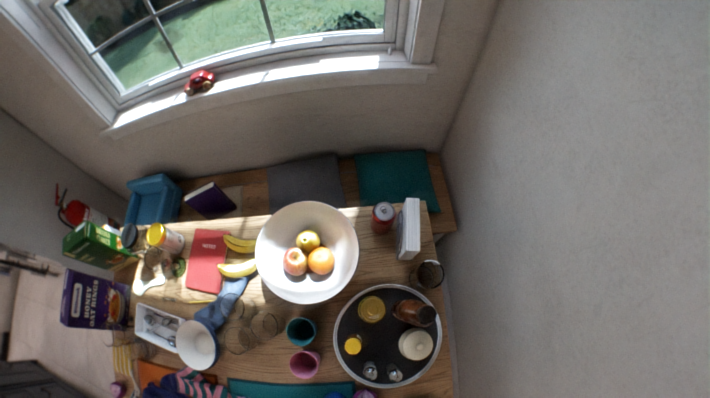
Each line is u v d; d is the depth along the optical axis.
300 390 0.561
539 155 0.515
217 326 0.619
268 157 1.159
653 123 0.179
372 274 0.706
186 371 0.558
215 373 0.570
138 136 0.827
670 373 0.111
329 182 1.087
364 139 1.114
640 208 0.227
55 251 0.647
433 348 0.585
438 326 0.609
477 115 0.807
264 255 0.669
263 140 1.036
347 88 0.827
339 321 0.626
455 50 0.681
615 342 0.243
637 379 0.165
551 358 0.428
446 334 0.624
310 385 0.569
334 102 0.885
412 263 0.716
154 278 0.690
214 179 1.198
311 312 0.662
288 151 1.136
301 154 1.171
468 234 0.996
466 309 1.017
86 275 0.457
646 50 0.151
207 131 0.916
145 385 0.511
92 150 0.793
